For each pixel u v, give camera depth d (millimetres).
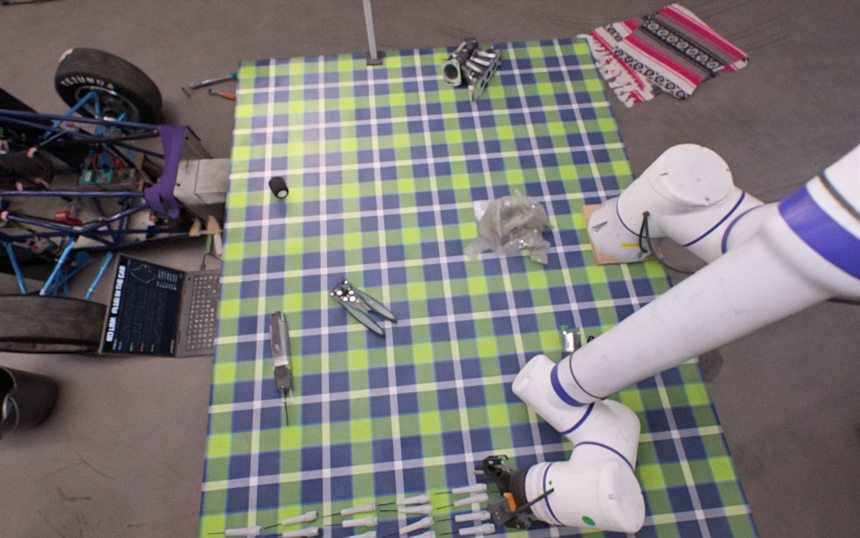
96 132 1969
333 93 1187
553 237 1019
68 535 1510
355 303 933
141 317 1166
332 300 956
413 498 796
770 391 1713
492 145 1122
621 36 2465
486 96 1186
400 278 977
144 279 1198
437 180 1079
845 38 2478
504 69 1225
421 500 789
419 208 1047
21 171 1993
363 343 919
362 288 967
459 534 784
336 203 1052
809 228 300
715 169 740
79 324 1487
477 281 975
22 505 1545
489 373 896
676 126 2225
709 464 831
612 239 938
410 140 1126
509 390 883
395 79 1208
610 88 2322
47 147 1744
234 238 1013
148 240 1804
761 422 1668
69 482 1575
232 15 2524
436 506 801
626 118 2243
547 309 950
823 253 294
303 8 2550
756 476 1595
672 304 425
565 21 2520
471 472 824
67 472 1587
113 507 1544
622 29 2485
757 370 1745
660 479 821
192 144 1667
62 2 2559
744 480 1589
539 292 965
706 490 814
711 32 2452
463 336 926
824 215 291
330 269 984
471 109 1168
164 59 2386
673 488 815
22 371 1593
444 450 838
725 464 831
